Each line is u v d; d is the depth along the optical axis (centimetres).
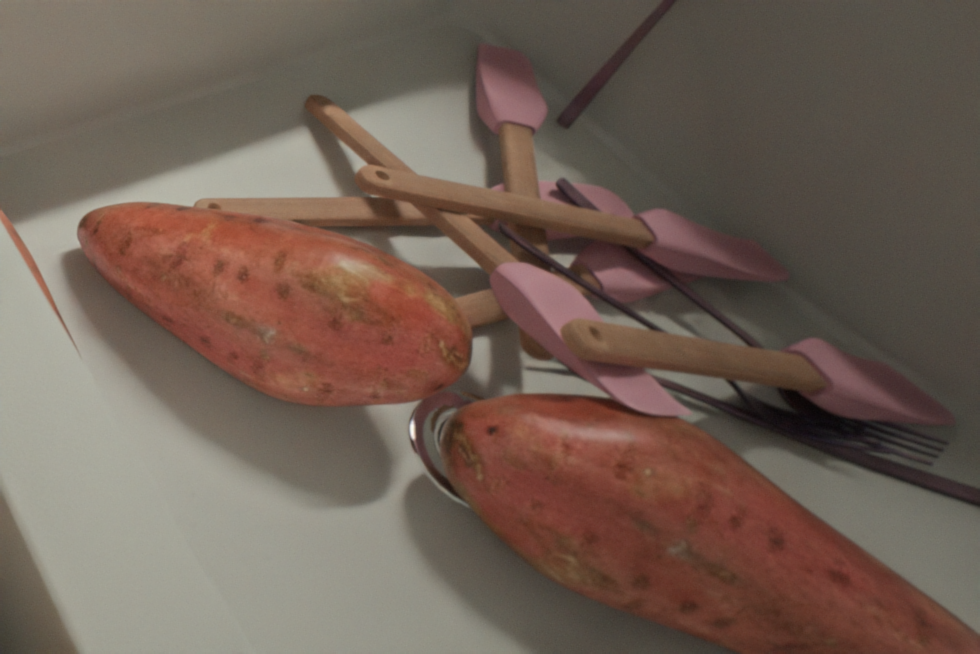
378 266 39.7
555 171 58.5
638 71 58.2
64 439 11.9
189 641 10.6
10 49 48.0
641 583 36.9
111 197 52.6
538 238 50.4
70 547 11.0
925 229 49.2
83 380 12.5
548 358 45.3
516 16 64.6
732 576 35.6
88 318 47.1
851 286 51.9
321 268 39.7
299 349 40.3
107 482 11.6
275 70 61.3
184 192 53.5
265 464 43.2
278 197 54.2
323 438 44.5
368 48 64.1
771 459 47.0
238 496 42.0
